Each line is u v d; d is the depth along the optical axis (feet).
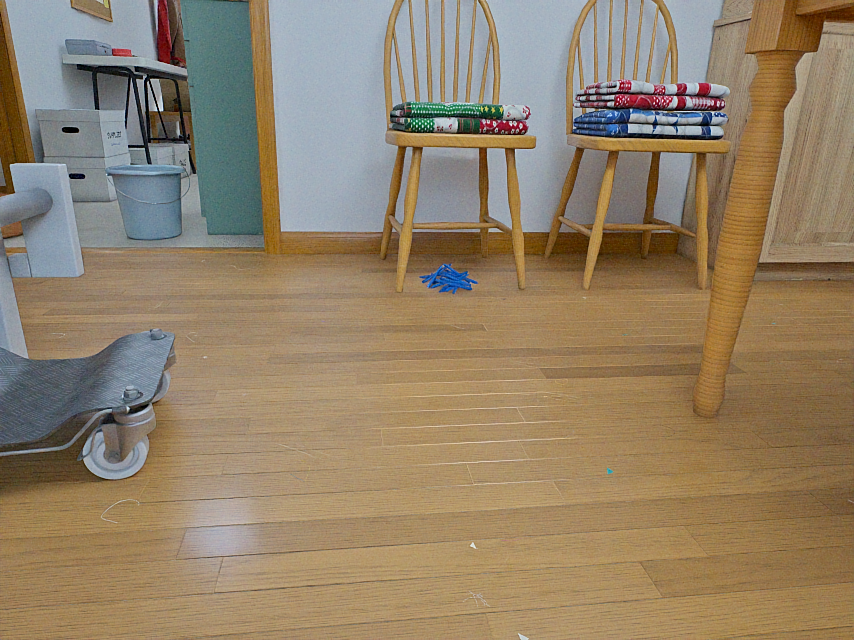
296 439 3.117
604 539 2.443
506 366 4.103
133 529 2.420
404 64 6.600
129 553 2.290
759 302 5.745
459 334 4.676
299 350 4.273
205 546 2.339
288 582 2.172
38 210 3.229
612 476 2.875
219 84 7.462
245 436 3.131
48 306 5.040
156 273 6.128
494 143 5.375
